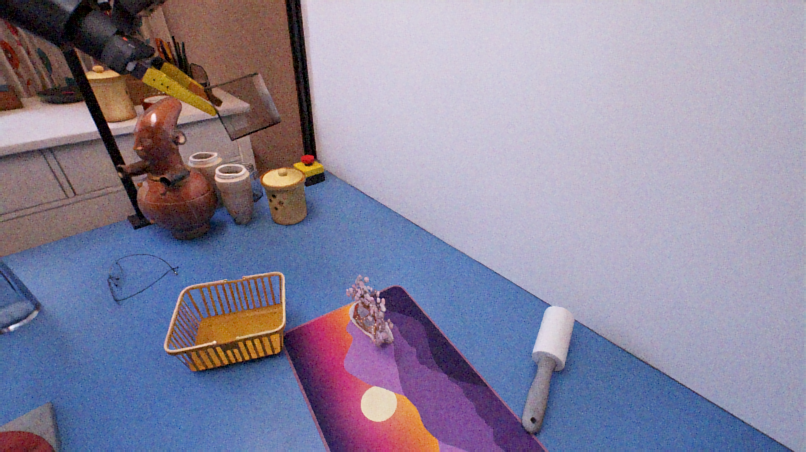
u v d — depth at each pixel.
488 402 0.541
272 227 0.897
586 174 0.570
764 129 0.406
